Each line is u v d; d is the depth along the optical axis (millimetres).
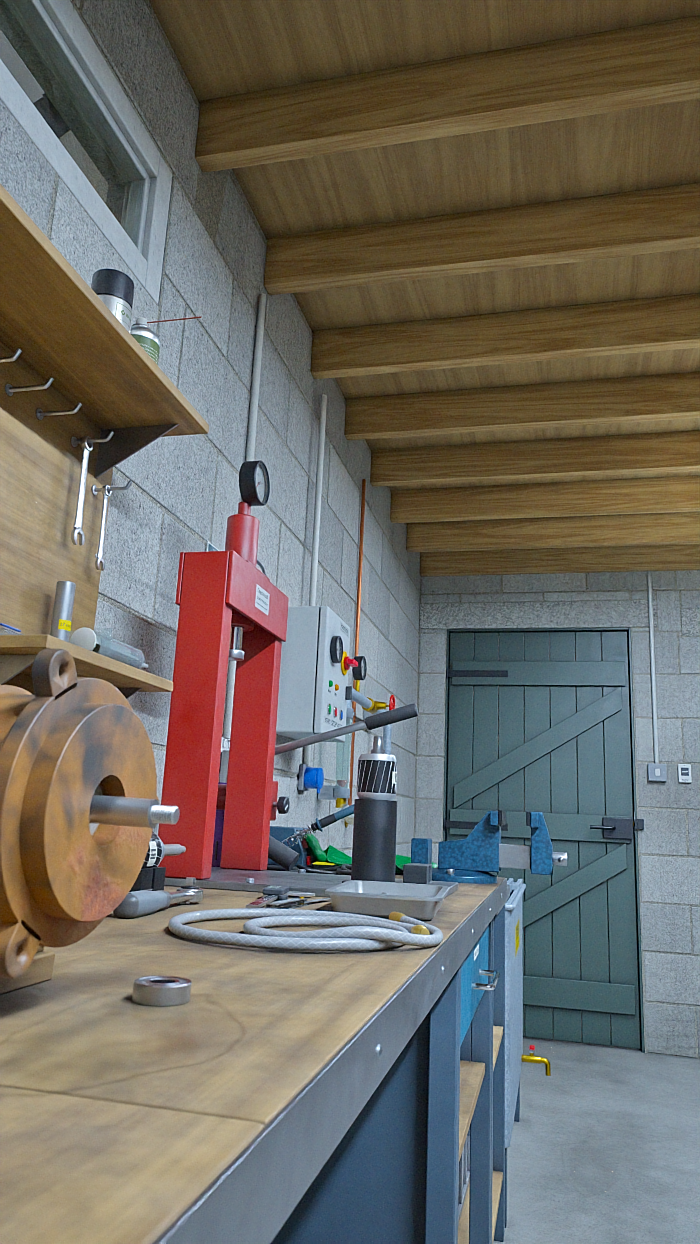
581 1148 2711
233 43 1654
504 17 1574
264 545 2165
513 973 2446
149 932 782
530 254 2011
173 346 1652
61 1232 228
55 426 1224
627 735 4284
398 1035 563
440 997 1169
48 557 1203
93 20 1374
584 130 1821
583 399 2821
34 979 533
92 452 1322
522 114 1613
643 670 4314
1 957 412
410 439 3340
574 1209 2276
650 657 4321
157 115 1595
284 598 1619
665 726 4224
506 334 2461
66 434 1251
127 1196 251
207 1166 274
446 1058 1149
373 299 2449
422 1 1551
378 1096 1195
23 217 877
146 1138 295
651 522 3989
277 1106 334
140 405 1260
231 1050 409
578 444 3247
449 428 2915
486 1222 1639
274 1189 315
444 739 4478
